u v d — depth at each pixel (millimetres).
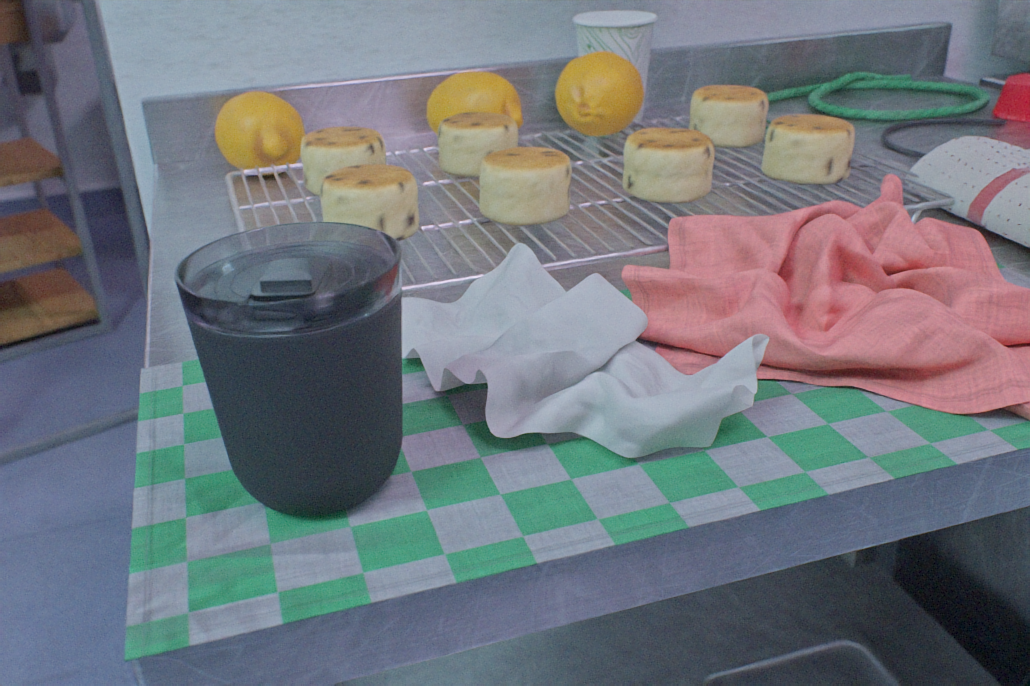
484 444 452
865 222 585
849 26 1112
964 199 679
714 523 399
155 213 786
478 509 406
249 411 368
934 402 468
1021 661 1234
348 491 392
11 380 2493
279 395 361
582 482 421
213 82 929
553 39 1013
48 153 2676
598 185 809
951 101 1030
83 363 2566
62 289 2869
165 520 407
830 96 1072
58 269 3019
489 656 1260
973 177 683
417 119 980
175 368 533
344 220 630
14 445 2203
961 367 469
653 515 398
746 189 721
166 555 386
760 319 493
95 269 2655
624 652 1258
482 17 981
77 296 2815
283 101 852
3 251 2621
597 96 821
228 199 812
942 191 700
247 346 352
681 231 616
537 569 380
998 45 1105
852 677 1204
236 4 907
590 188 736
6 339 2595
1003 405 445
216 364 364
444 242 700
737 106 803
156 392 509
